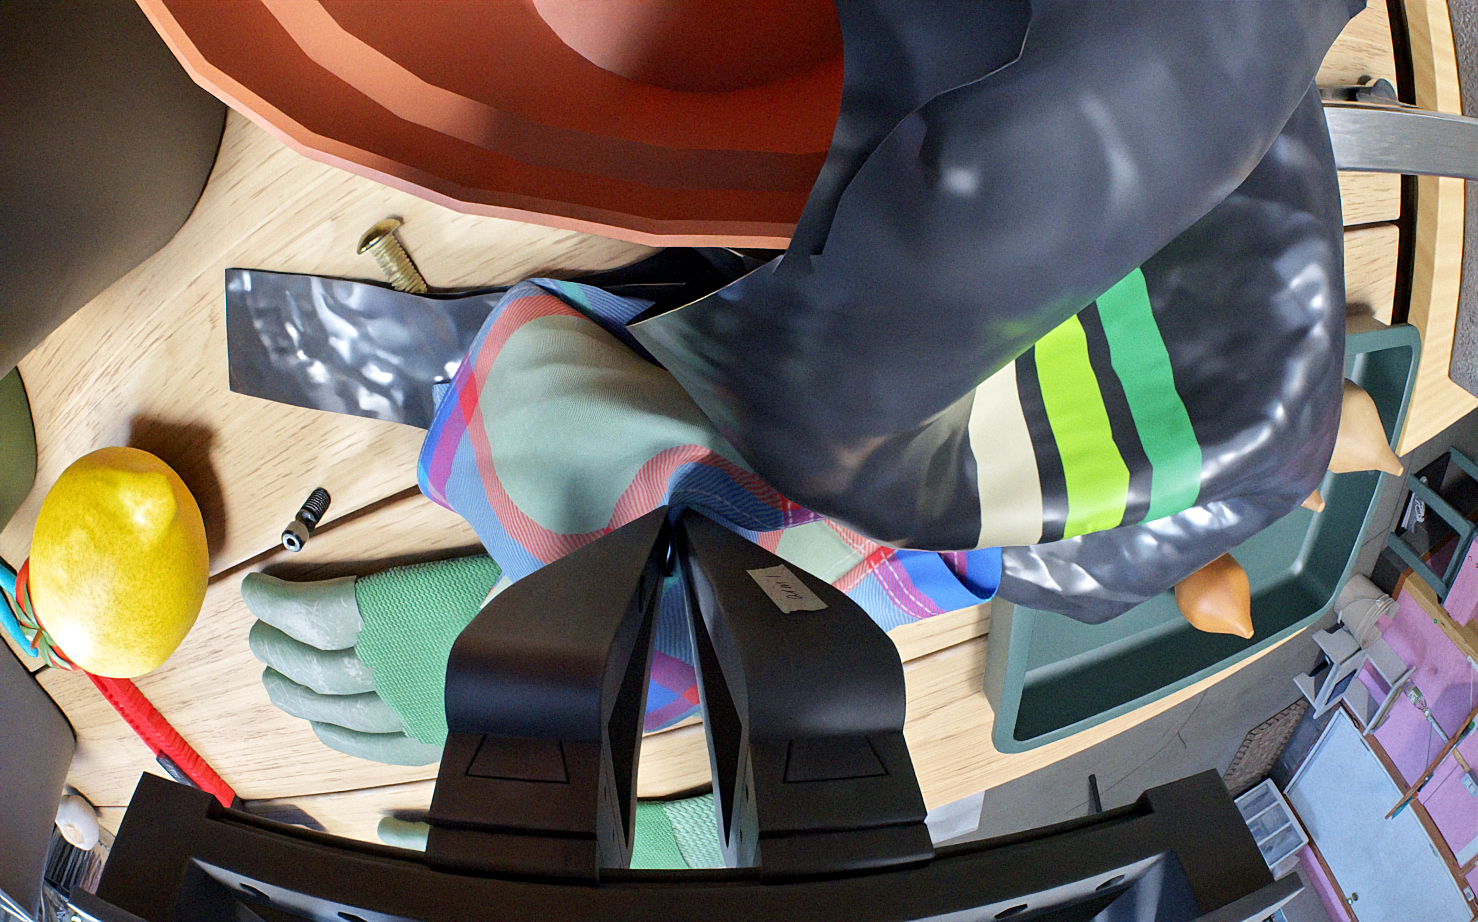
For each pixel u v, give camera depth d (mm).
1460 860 1184
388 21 51
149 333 132
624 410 115
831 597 91
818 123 74
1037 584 178
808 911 55
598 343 127
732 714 108
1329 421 91
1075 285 50
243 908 50
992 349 56
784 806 65
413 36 54
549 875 55
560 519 133
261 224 127
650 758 265
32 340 66
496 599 82
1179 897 56
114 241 81
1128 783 2373
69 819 239
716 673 113
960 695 271
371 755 211
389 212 136
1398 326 158
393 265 137
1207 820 63
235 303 135
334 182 128
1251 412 88
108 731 226
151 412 146
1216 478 91
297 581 191
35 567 97
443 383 159
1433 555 1716
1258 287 85
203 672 209
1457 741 1218
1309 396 83
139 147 73
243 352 143
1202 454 91
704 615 104
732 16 121
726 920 54
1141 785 2429
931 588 180
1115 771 2261
